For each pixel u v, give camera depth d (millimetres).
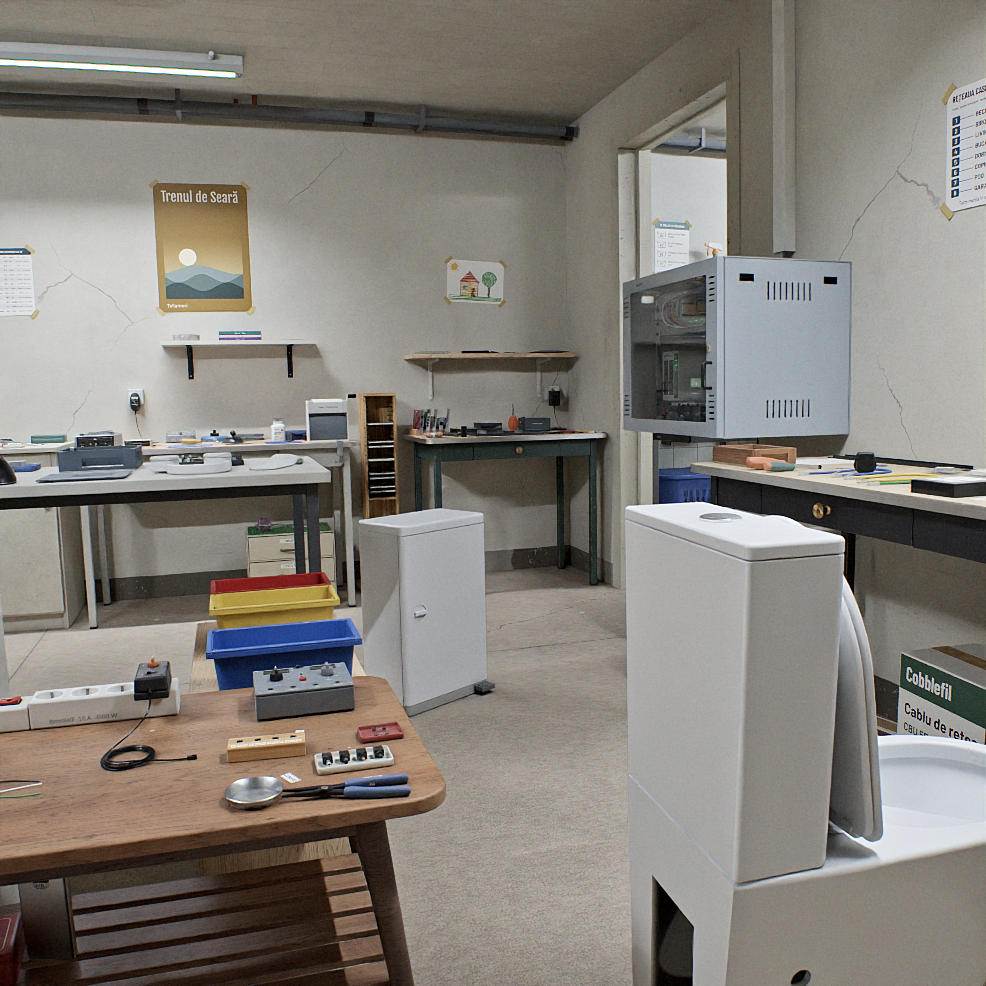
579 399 4489
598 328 4216
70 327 3882
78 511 3941
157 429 4039
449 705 2630
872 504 1741
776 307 2423
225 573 4197
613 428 4103
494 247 4434
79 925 1262
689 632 1051
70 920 1177
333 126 4137
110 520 4016
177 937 1236
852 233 2476
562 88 3869
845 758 1024
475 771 2163
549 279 4538
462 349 4437
